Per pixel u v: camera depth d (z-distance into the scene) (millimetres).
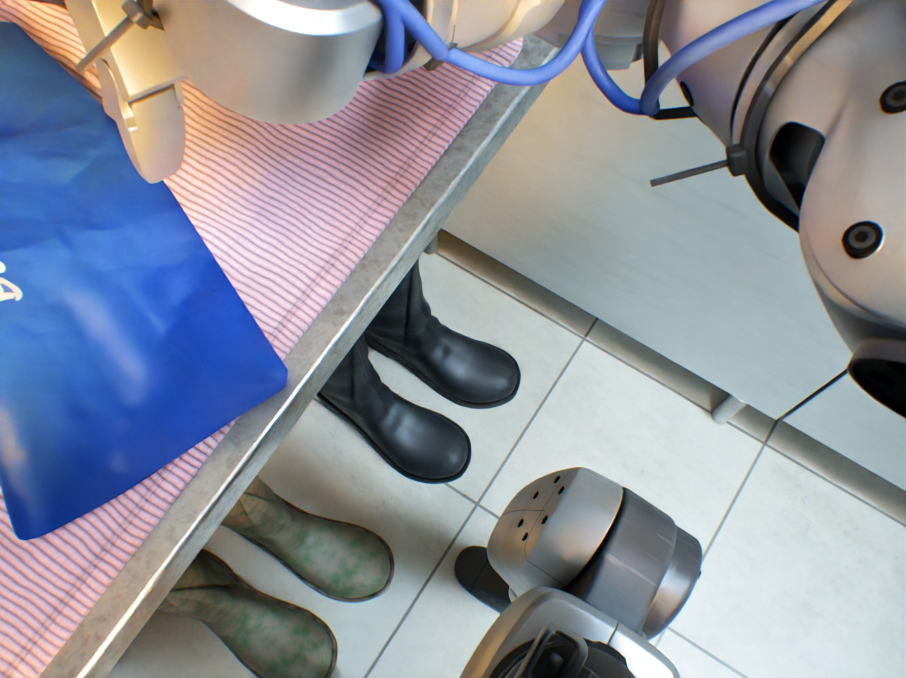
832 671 1166
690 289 1010
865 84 181
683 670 1168
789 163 221
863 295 164
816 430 1125
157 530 351
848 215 168
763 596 1202
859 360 178
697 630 1187
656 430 1291
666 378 1320
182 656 1181
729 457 1274
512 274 1387
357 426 1268
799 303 904
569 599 471
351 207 401
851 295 166
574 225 1042
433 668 1172
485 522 1243
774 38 205
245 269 390
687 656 1175
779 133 218
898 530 1233
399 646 1183
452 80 426
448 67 429
